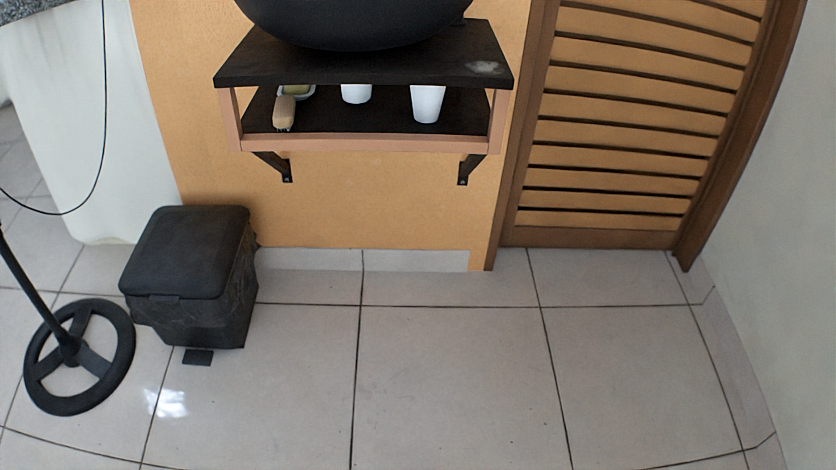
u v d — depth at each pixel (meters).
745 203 1.197
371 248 1.400
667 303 1.410
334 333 1.293
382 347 1.269
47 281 1.348
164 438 1.033
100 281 1.368
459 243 1.395
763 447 1.016
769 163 1.076
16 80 0.974
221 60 0.974
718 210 1.305
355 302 1.372
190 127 1.092
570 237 1.511
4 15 0.796
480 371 1.228
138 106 1.106
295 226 1.336
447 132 0.832
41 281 1.345
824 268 0.867
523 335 1.313
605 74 1.111
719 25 0.981
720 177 1.281
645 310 1.388
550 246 1.538
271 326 1.297
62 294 1.316
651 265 1.527
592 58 1.079
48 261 1.412
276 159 1.054
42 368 1.087
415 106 0.830
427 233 1.365
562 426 1.119
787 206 1.010
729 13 0.956
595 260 1.532
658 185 1.359
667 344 1.298
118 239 1.475
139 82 1.039
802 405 0.898
